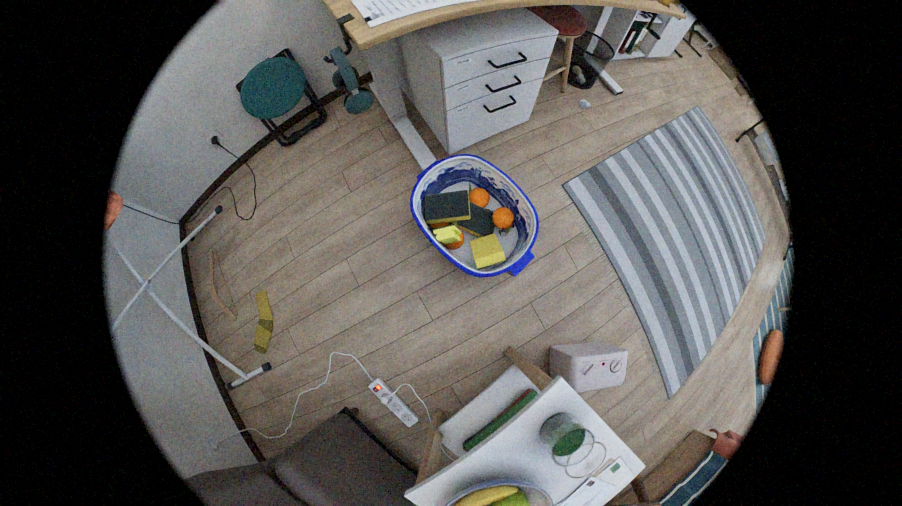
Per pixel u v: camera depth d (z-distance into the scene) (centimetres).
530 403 46.2
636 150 109.6
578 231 105.0
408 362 99.8
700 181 106.1
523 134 112.6
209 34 41.8
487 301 102.3
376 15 38.3
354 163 113.4
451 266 104.8
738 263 97.2
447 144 99.5
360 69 111.5
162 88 42.9
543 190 108.2
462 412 77.6
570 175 108.9
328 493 43.5
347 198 110.9
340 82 62.0
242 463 75.9
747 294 94.1
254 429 94.7
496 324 100.8
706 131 111.9
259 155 118.0
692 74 122.8
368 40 37.4
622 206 105.4
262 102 84.9
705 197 104.5
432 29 57.1
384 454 78.1
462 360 99.2
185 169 87.6
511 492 35.5
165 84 42.8
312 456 51.8
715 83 122.6
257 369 98.1
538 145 111.6
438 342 100.6
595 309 99.9
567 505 39.3
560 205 106.9
